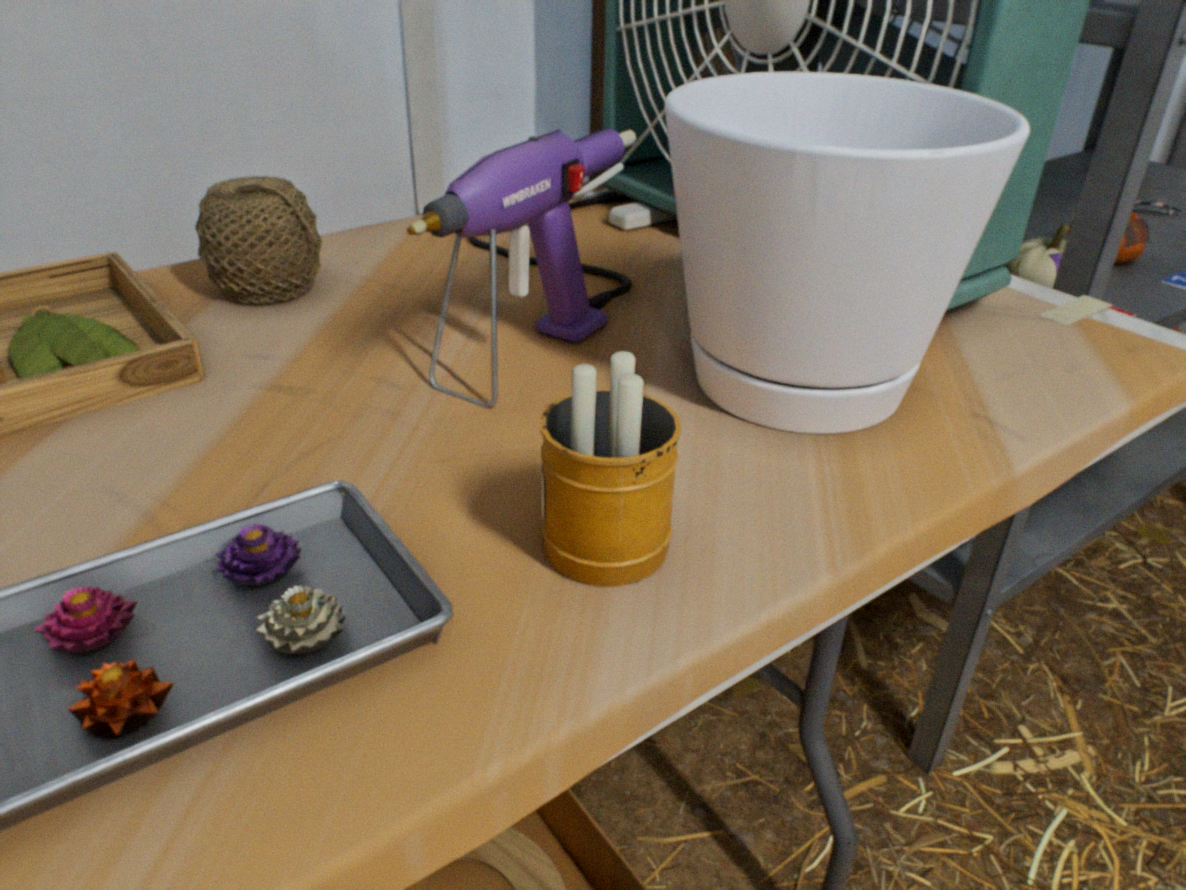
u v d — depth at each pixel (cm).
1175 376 64.7
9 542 46.1
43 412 55.4
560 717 37.4
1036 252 104.3
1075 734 130.9
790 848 114.6
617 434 41.9
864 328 51.2
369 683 38.8
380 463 52.9
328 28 83.6
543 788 37.1
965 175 45.9
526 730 36.8
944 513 50.5
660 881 110.5
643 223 88.0
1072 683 139.1
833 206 46.3
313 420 56.8
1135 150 80.1
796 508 50.1
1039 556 117.2
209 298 72.2
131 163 78.7
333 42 84.4
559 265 63.0
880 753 127.3
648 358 65.0
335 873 32.0
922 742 123.4
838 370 53.1
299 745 36.0
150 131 78.6
